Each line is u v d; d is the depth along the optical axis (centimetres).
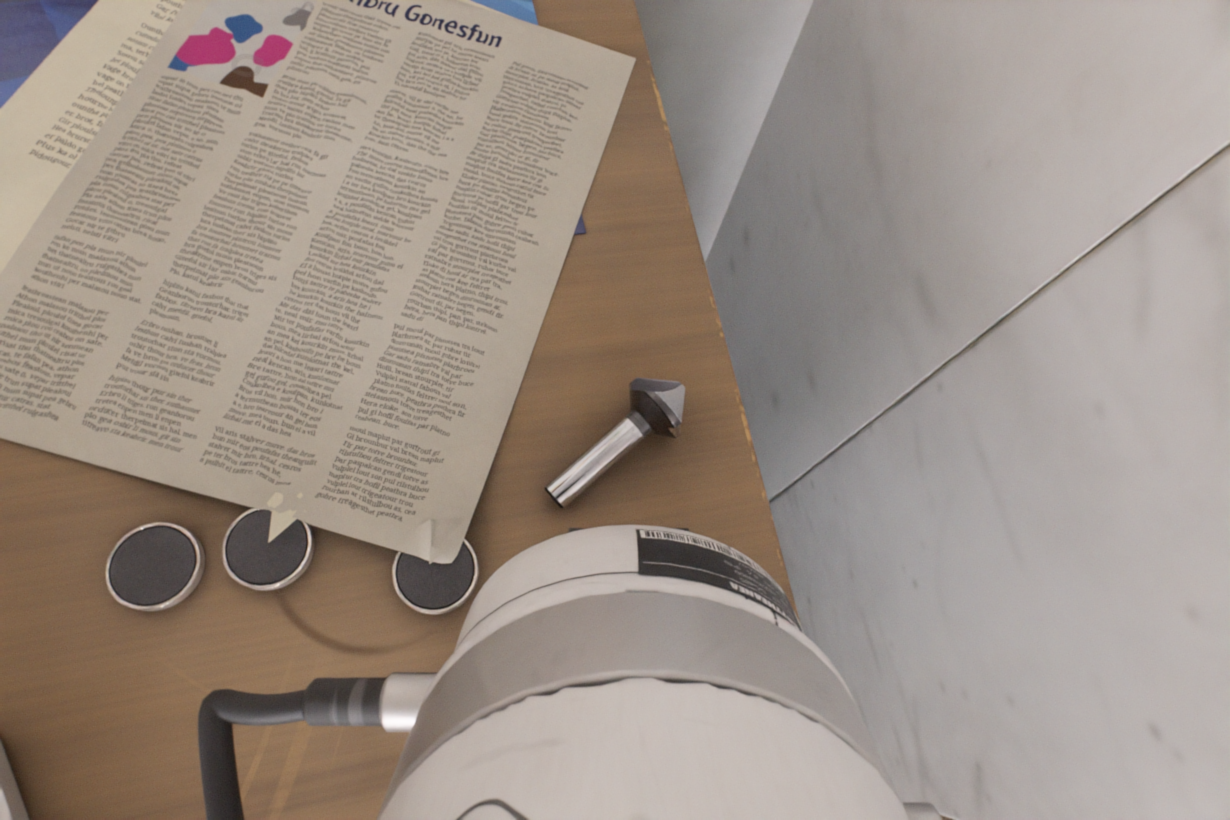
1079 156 36.4
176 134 32.6
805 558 77.6
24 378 28.3
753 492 30.6
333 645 26.6
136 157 32.0
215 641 26.1
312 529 27.9
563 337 31.9
